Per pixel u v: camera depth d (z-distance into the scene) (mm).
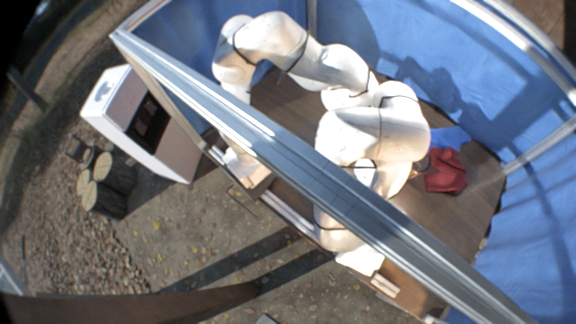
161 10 364
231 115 202
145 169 1634
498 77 573
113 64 2500
